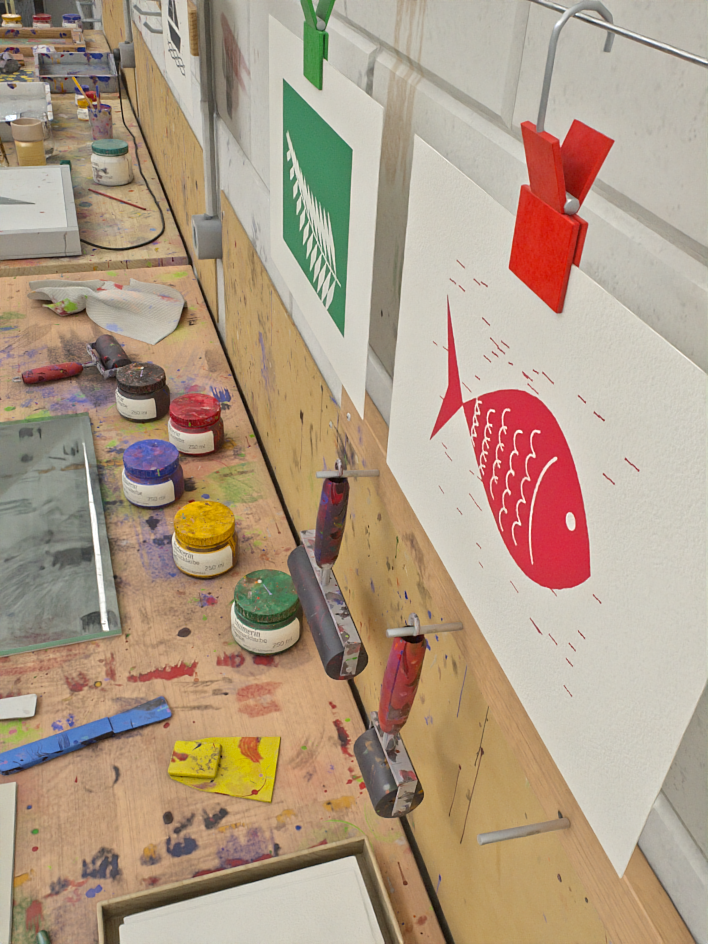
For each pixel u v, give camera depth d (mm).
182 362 1594
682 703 297
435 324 463
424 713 779
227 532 1122
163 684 1000
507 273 376
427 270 464
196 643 1053
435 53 585
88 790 887
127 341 1646
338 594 821
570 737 380
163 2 1355
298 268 742
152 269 1914
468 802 700
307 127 653
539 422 367
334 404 940
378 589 869
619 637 330
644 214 398
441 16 568
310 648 1057
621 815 347
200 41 1366
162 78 2051
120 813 868
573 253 323
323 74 595
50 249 1917
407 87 638
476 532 449
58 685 991
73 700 975
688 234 367
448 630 621
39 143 2365
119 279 1864
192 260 2002
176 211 2137
